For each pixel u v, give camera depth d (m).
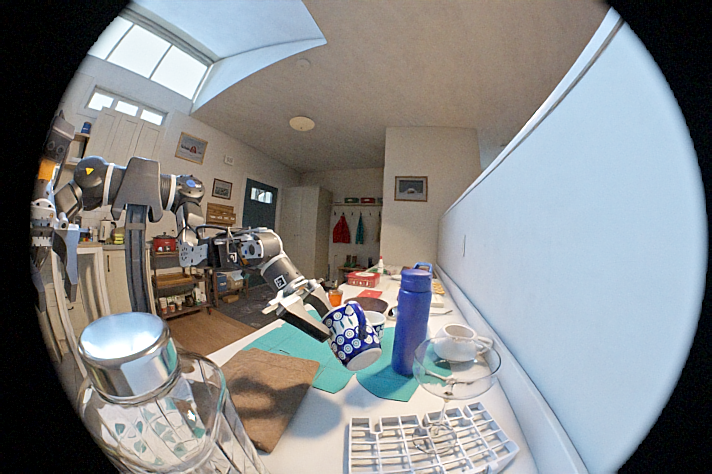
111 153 0.560
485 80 1.169
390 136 2.298
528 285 0.321
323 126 2.336
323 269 4.000
